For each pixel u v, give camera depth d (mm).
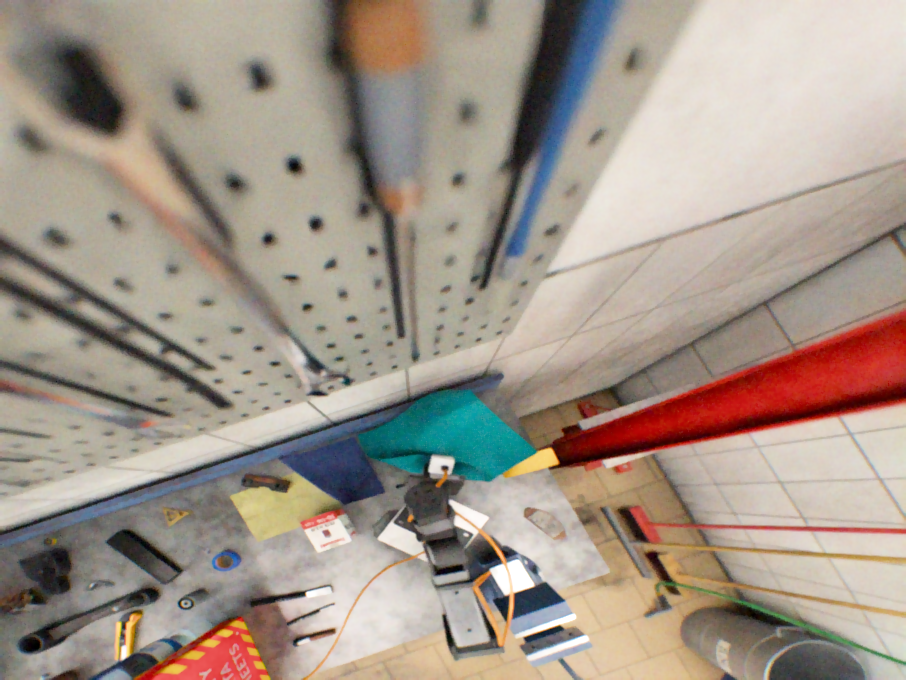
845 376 328
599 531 1608
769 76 233
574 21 154
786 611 1393
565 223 293
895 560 817
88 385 297
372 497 731
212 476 703
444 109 173
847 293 762
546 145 188
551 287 430
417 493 431
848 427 888
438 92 164
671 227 385
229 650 636
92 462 463
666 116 238
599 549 1603
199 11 117
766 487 1184
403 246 221
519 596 597
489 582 672
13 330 217
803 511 1112
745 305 874
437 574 478
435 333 419
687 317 801
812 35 214
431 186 214
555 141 185
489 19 144
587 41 145
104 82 126
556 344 672
